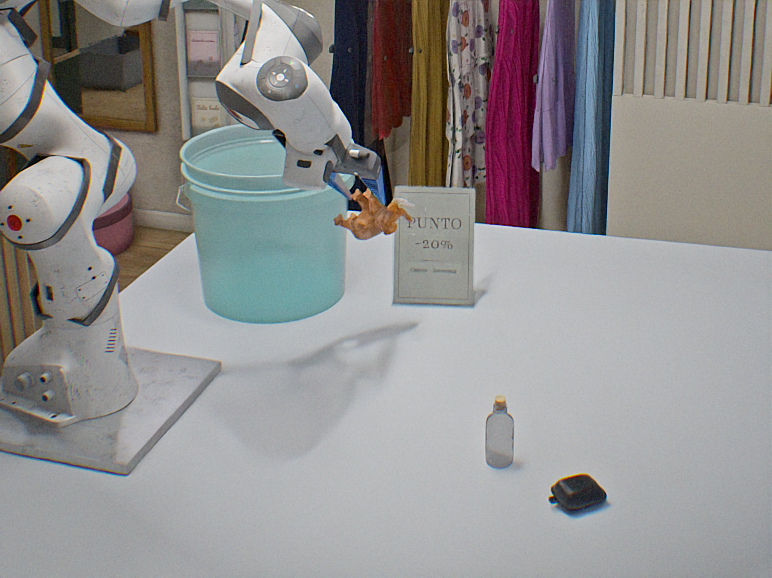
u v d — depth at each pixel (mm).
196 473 1452
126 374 1592
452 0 3308
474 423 1584
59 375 1527
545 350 1796
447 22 3322
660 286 2031
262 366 1734
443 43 3623
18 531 1321
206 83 3744
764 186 3151
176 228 4354
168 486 1422
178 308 1923
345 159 1621
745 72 3090
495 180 3409
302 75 1460
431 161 3619
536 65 3692
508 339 1831
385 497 1411
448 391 1669
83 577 1245
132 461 1452
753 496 1413
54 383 1536
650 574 1268
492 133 3364
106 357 1554
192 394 1621
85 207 1475
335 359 1760
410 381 1697
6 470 1443
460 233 1945
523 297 1985
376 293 1995
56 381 1533
